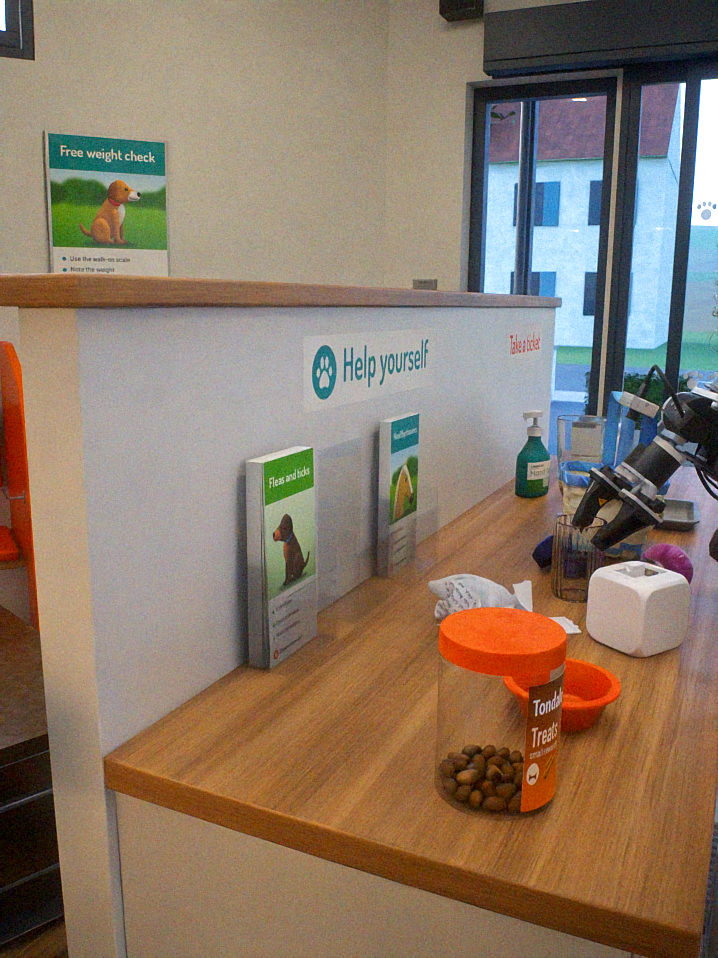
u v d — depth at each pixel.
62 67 2.922
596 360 3.456
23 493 2.603
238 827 0.634
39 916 1.694
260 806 0.622
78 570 0.656
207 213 3.263
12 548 2.731
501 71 3.182
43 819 1.805
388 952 0.610
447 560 1.225
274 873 0.643
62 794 0.714
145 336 0.683
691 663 0.877
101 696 0.677
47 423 0.642
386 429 1.094
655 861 0.559
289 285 0.859
